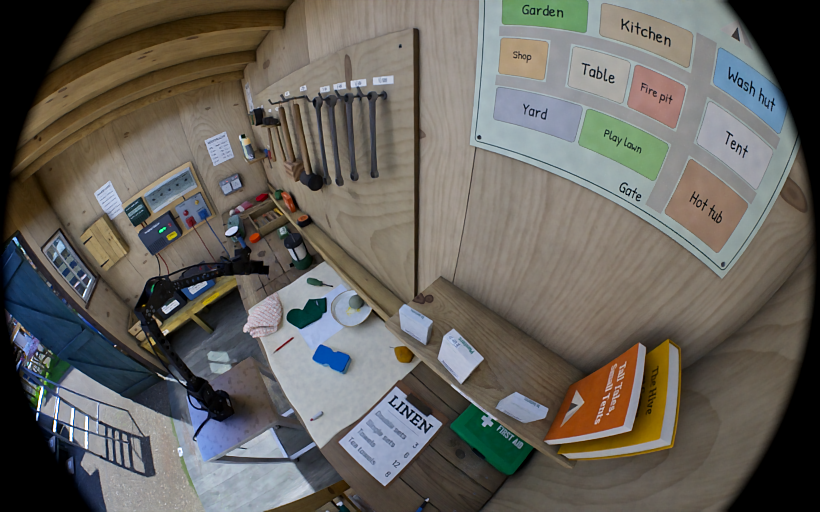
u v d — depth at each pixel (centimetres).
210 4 17.9
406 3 20.7
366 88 36.5
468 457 50.4
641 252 18.5
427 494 42.0
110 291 81.6
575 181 21.8
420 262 58.8
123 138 59.7
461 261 46.5
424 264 57.8
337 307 90.1
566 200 24.2
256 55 70.0
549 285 32.6
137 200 88.2
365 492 42.1
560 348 36.4
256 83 88.2
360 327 87.2
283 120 67.2
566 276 29.4
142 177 88.2
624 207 18.2
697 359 12.8
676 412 8.8
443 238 47.0
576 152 19.9
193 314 143.1
